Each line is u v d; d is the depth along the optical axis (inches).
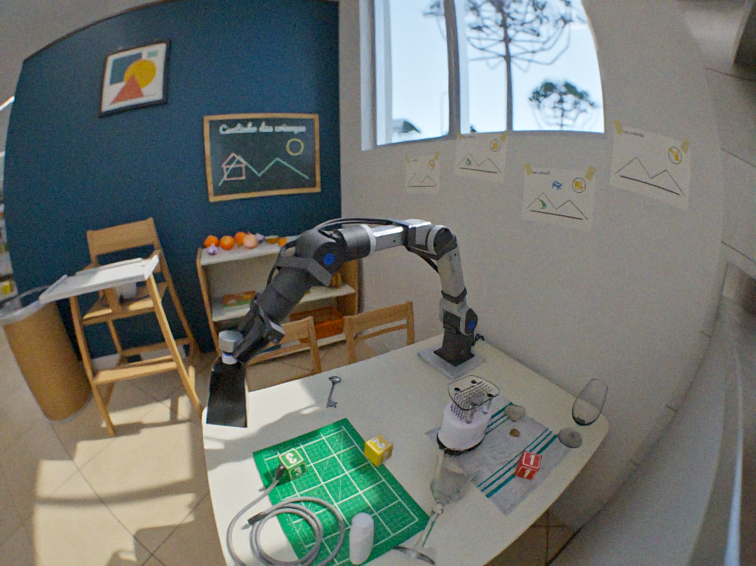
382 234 19.87
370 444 19.70
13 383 40.00
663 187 14.17
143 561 19.12
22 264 36.83
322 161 64.69
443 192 39.28
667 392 15.36
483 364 30.88
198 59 43.59
